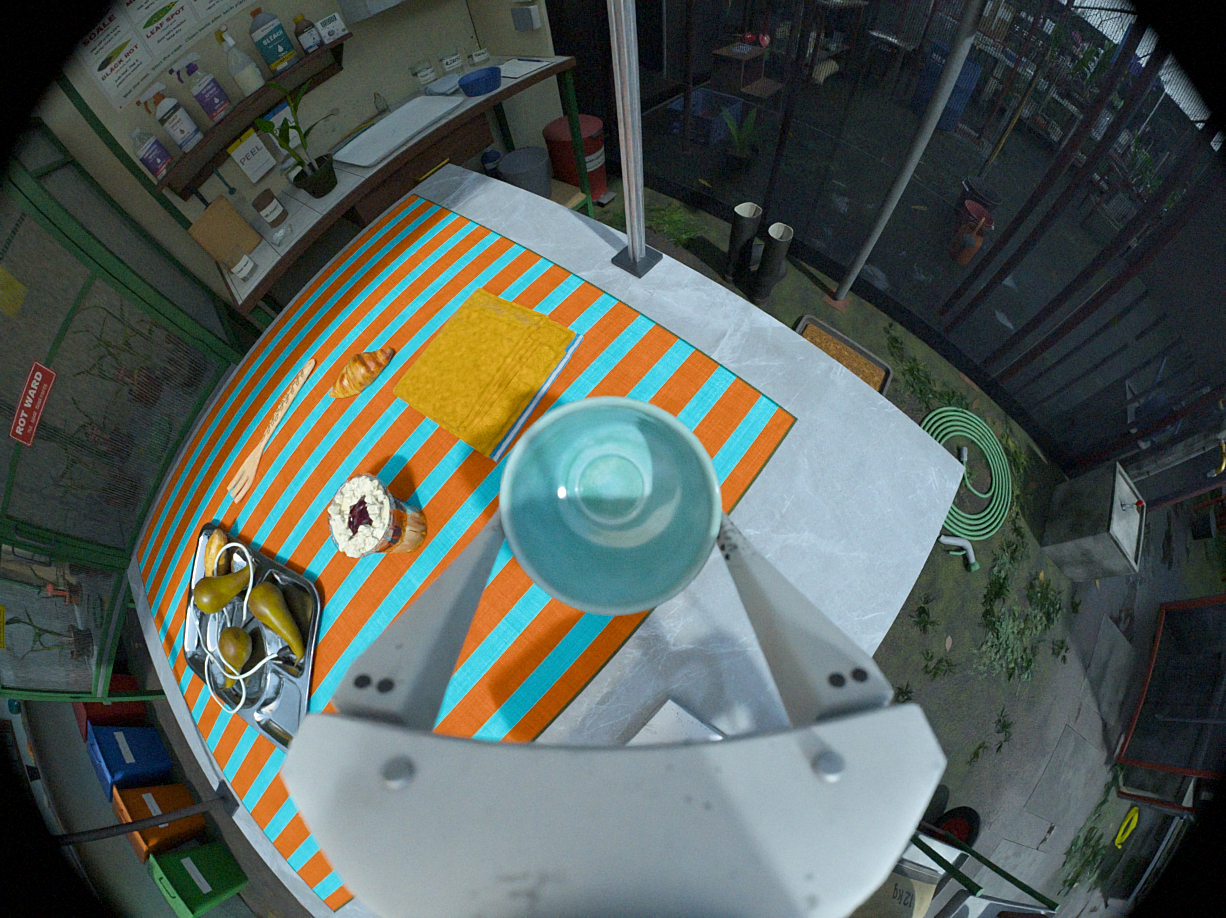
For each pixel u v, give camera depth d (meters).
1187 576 0.822
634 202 0.479
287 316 0.653
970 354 1.289
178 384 0.593
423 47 0.848
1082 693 0.865
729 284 1.584
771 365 0.534
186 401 0.699
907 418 0.497
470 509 0.499
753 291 1.504
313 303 0.653
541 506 0.193
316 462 0.538
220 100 0.429
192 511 0.533
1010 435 1.290
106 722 0.717
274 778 0.376
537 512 0.186
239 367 0.631
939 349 1.406
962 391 1.369
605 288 0.592
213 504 0.533
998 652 1.030
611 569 0.191
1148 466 0.691
